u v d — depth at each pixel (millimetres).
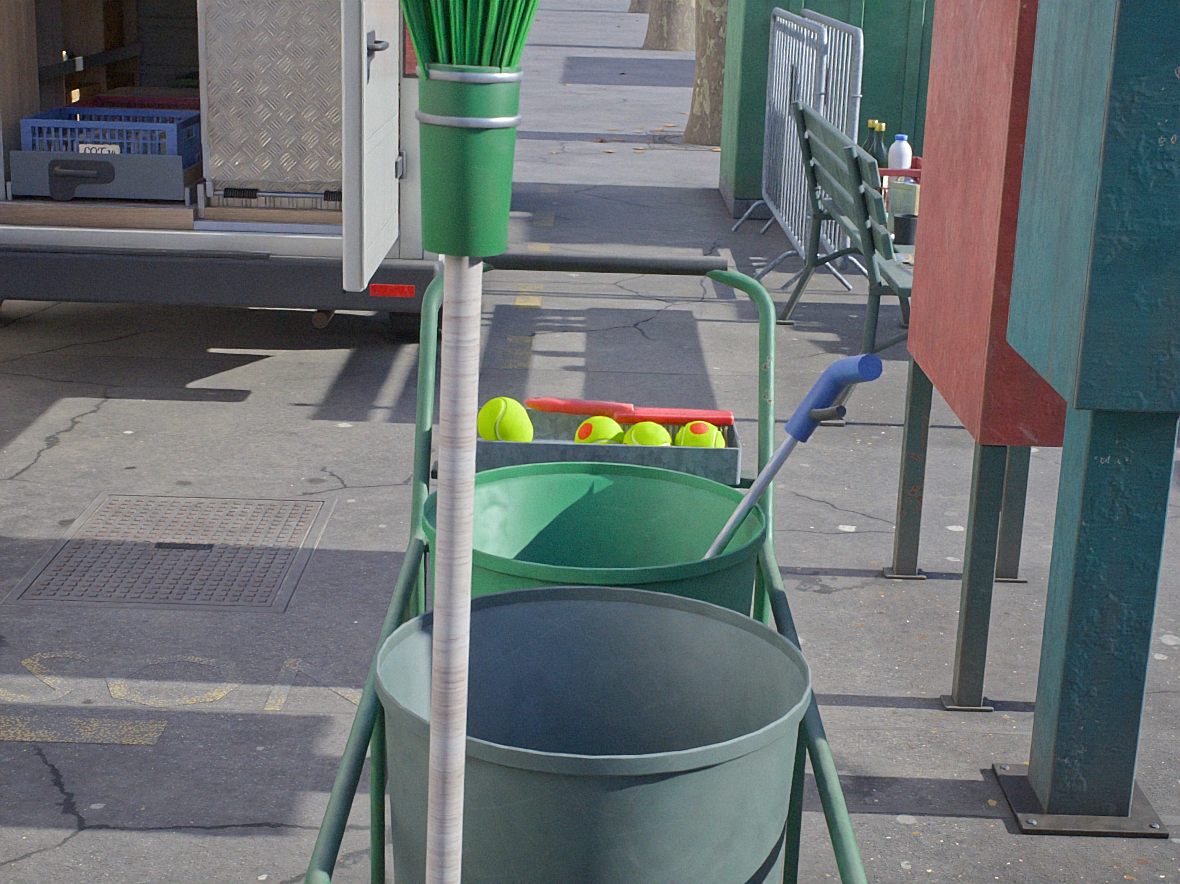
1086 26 2609
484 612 1810
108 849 2784
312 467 4778
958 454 5086
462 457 1310
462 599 1343
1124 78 2480
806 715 1824
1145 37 2465
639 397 5605
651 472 2263
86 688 3364
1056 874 2797
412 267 5275
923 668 3576
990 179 3205
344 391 5568
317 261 5278
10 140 5494
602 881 1507
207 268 5279
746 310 6966
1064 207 2699
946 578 4088
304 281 5287
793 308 6727
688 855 1521
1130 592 2856
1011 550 4057
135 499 4465
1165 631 3810
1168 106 2490
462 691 1366
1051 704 2950
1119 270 2553
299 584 3927
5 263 5280
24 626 3648
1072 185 2658
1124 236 2540
